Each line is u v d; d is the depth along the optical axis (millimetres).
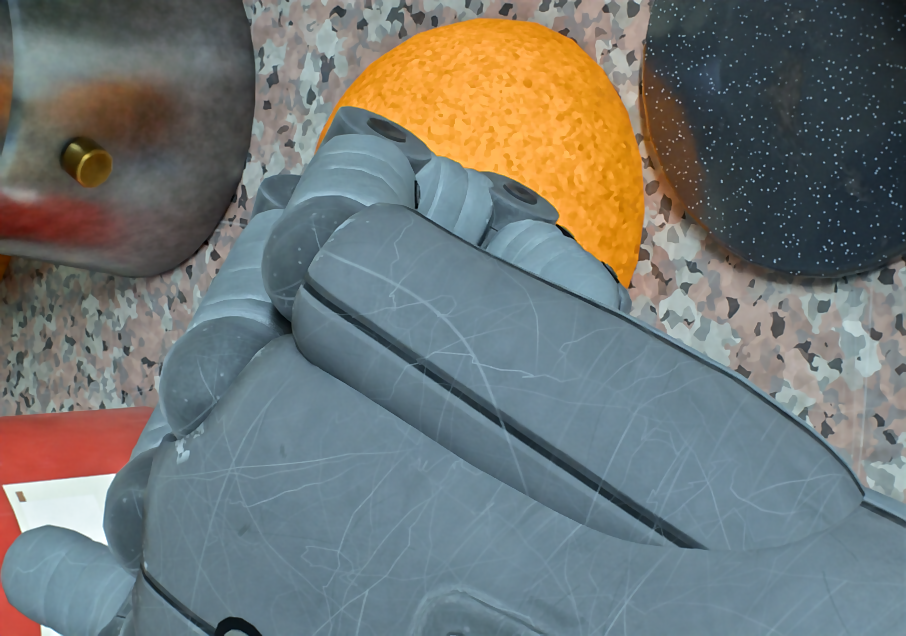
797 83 283
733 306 304
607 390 161
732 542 156
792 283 295
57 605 243
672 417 160
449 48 319
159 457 188
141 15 376
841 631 150
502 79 311
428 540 166
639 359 164
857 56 275
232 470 177
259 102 394
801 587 152
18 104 356
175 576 184
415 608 166
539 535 163
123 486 194
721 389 163
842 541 155
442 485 167
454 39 322
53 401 459
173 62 379
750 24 290
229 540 177
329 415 173
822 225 283
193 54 382
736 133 293
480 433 165
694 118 300
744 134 292
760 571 154
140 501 192
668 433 159
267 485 174
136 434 397
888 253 275
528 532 163
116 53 370
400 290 168
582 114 311
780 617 151
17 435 376
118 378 437
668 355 165
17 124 357
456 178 214
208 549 179
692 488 157
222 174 394
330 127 212
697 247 309
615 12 320
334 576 170
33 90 357
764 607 152
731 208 296
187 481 181
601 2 323
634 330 168
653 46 307
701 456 158
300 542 172
